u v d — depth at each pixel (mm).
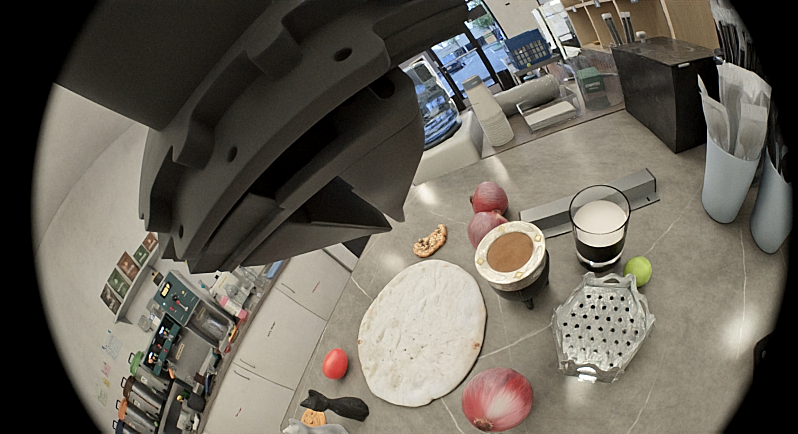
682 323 82
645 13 233
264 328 1025
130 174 688
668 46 116
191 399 449
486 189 385
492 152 643
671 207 164
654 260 157
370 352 346
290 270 1297
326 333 473
